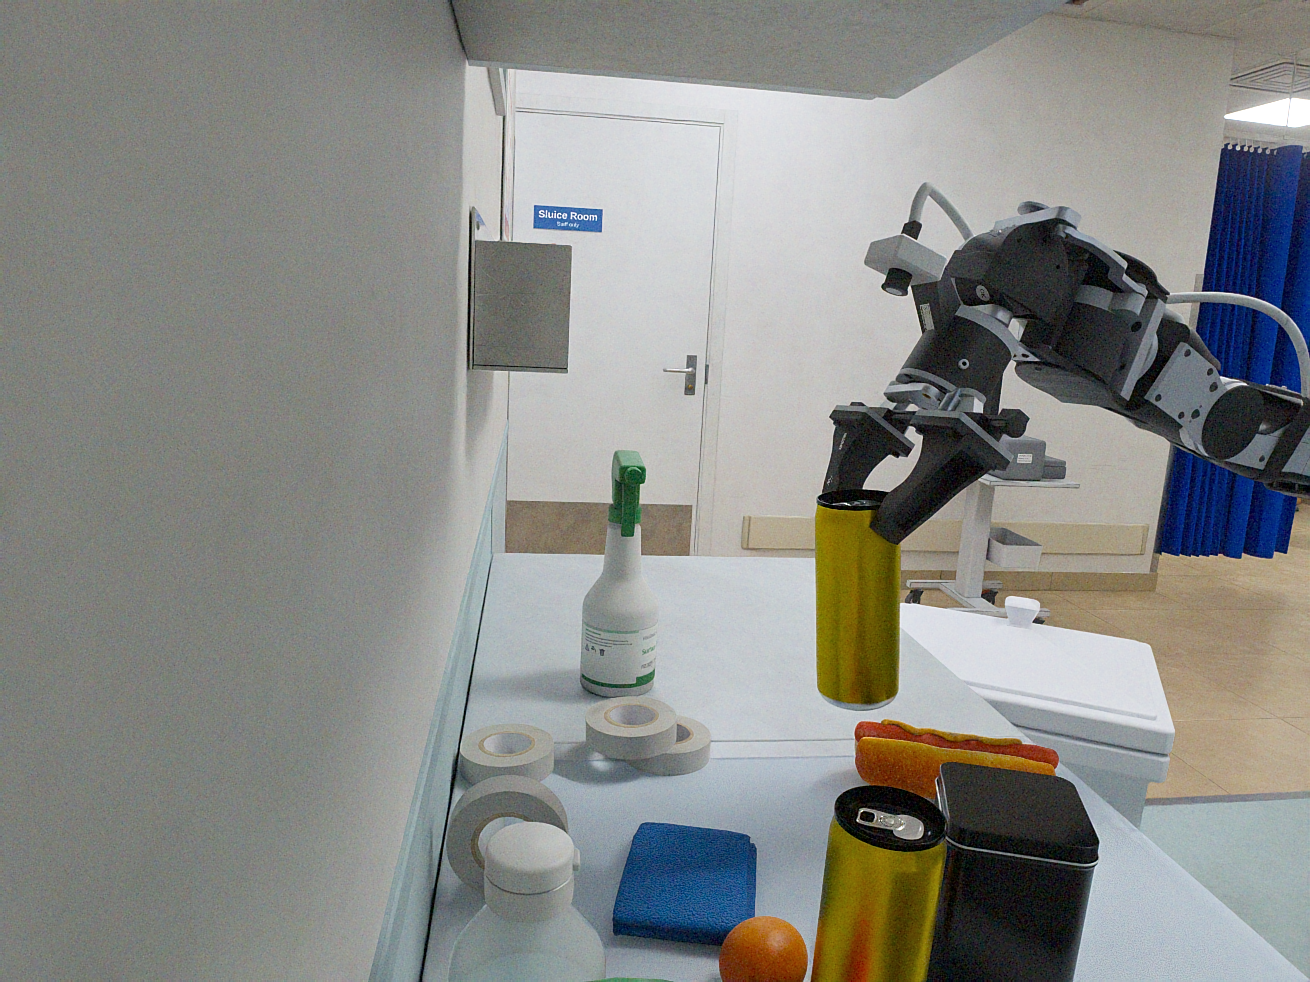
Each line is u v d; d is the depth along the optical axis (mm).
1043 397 4295
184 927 141
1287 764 2705
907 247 528
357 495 283
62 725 103
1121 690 1686
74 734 106
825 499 574
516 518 4105
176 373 135
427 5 411
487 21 528
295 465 207
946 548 4364
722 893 528
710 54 575
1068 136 4052
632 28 530
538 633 995
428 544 488
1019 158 4046
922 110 3950
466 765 671
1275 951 513
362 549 294
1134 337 608
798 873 577
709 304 4023
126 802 120
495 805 524
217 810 157
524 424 4024
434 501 514
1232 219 4303
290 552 204
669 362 4046
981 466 504
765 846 606
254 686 179
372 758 321
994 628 1891
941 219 4060
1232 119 5478
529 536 4129
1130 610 4234
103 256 110
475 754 676
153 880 129
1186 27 3954
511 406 4001
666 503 4177
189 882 144
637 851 565
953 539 4359
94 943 111
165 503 132
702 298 4006
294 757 211
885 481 4283
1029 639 1847
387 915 352
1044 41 3951
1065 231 541
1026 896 452
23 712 94
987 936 461
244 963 173
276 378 189
